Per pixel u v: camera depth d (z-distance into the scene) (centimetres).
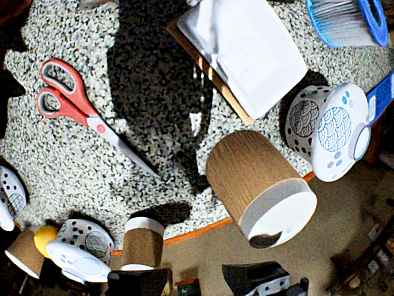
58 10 11.1
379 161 77.3
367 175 78.8
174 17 14.1
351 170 94.3
